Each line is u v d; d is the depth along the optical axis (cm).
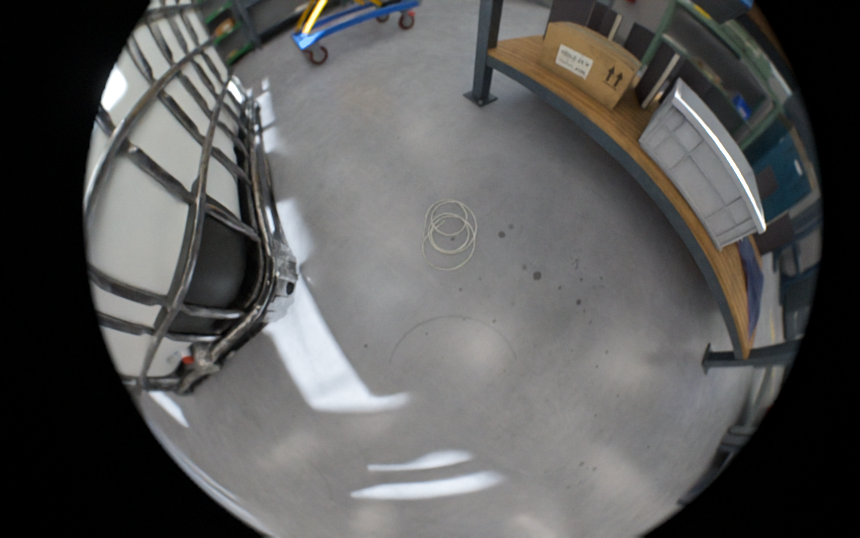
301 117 72.5
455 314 44.5
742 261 24.6
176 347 14.2
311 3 76.1
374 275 47.7
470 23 117.3
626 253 49.9
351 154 62.6
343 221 53.1
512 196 56.7
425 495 22.6
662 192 35.7
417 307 45.0
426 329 43.0
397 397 36.1
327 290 45.6
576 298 45.4
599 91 42.0
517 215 54.4
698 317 38.5
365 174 59.3
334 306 44.1
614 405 32.1
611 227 53.2
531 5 171.5
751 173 19.2
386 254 49.8
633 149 37.9
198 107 24.8
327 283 46.3
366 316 43.6
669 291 44.1
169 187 13.2
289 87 85.9
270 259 37.2
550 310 44.5
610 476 19.2
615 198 57.4
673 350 35.7
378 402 35.2
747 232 16.8
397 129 66.8
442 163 60.9
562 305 44.9
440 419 34.1
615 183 59.8
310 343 39.7
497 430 32.6
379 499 20.3
